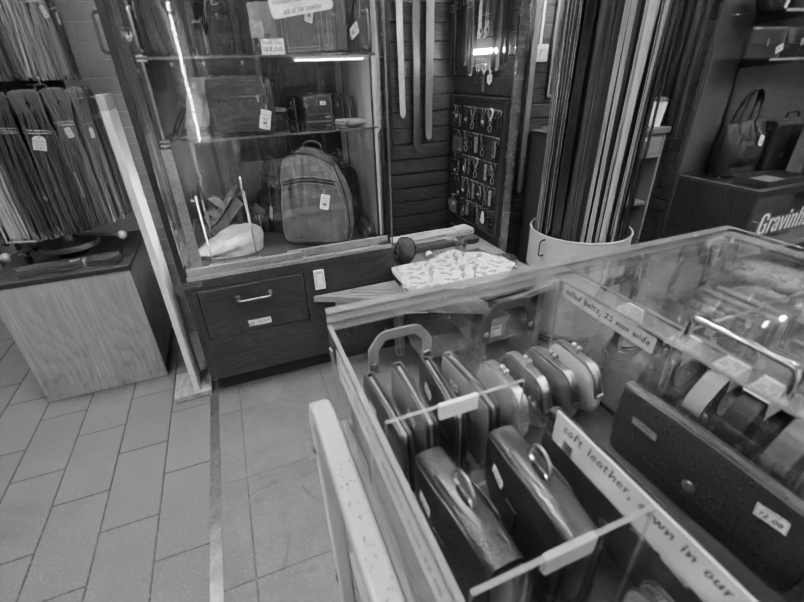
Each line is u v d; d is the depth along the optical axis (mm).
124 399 1698
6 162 1305
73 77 1416
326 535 1174
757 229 2376
